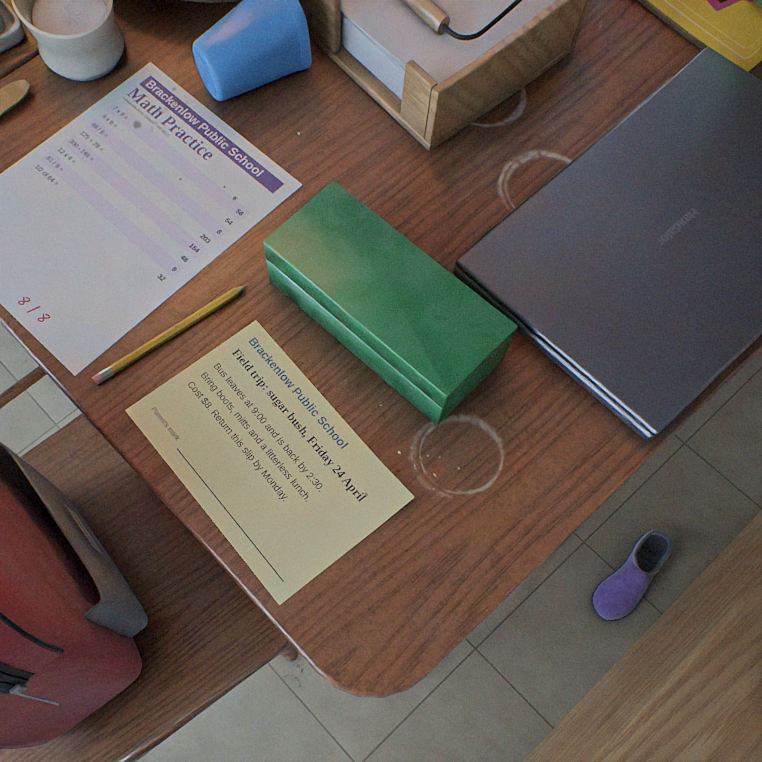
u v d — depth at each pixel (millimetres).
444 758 1195
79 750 775
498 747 1200
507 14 631
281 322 590
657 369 549
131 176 635
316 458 553
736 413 1379
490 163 636
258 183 632
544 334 560
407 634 512
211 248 612
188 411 566
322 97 661
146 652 806
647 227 588
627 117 623
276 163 639
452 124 630
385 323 529
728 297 567
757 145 610
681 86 630
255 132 649
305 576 524
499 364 576
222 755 1200
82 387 574
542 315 564
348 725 1212
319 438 558
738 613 814
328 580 524
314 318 587
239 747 1203
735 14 671
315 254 548
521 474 548
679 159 608
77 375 577
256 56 623
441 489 545
